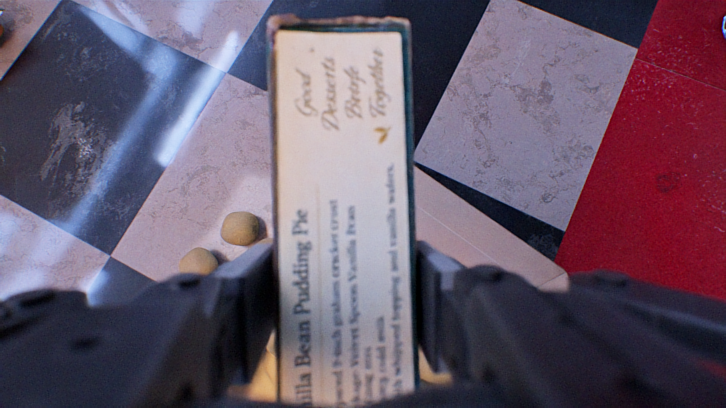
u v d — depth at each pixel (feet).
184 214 1.528
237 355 0.196
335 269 0.236
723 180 4.017
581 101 1.596
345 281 0.236
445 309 0.204
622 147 4.117
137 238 1.512
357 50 0.250
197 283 0.174
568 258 3.879
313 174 0.239
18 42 1.714
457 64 1.645
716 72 4.280
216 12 1.725
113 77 1.666
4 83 1.671
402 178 0.244
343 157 0.242
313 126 0.241
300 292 0.232
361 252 0.239
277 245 0.232
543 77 1.623
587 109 1.588
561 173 1.532
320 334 0.231
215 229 1.513
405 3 1.715
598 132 1.566
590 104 1.592
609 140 4.137
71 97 1.650
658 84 4.265
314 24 0.250
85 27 1.723
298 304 0.231
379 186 0.243
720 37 4.372
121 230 1.520
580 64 1.633
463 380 0.184
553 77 1.622
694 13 4.445
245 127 1.603
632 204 3.983
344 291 0.236
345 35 0.252
